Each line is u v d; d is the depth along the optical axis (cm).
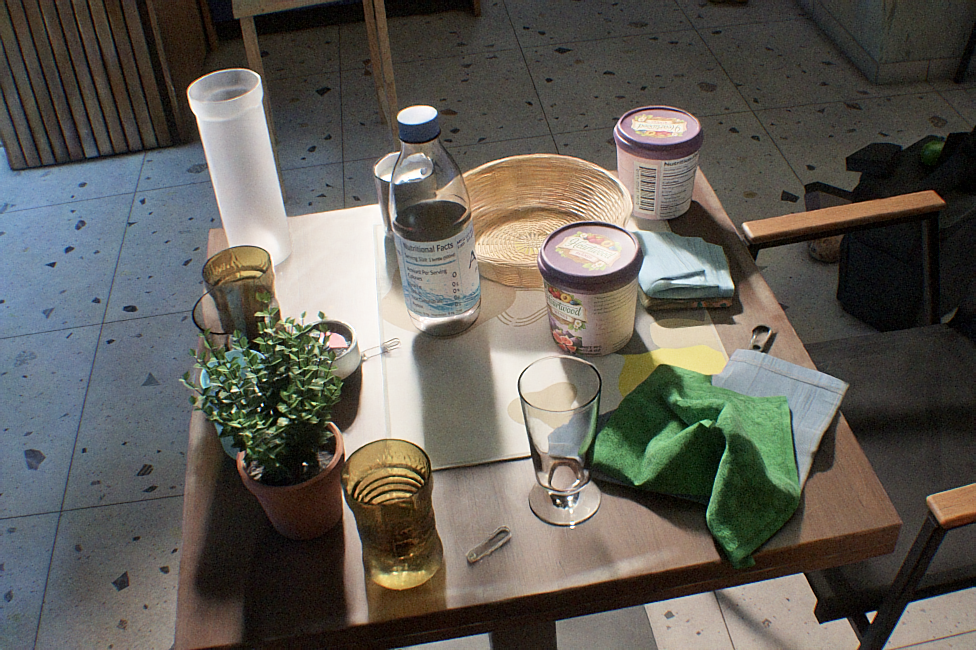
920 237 214.1
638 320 124.5
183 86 321.4
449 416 113.7
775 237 153.5
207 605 96.0
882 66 321.7
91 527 201.7
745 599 182.6
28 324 253.1
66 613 185.7
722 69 337.8
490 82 338.0
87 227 285.6
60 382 235.7
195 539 102.2
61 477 212.5
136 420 224.9
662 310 125.7
